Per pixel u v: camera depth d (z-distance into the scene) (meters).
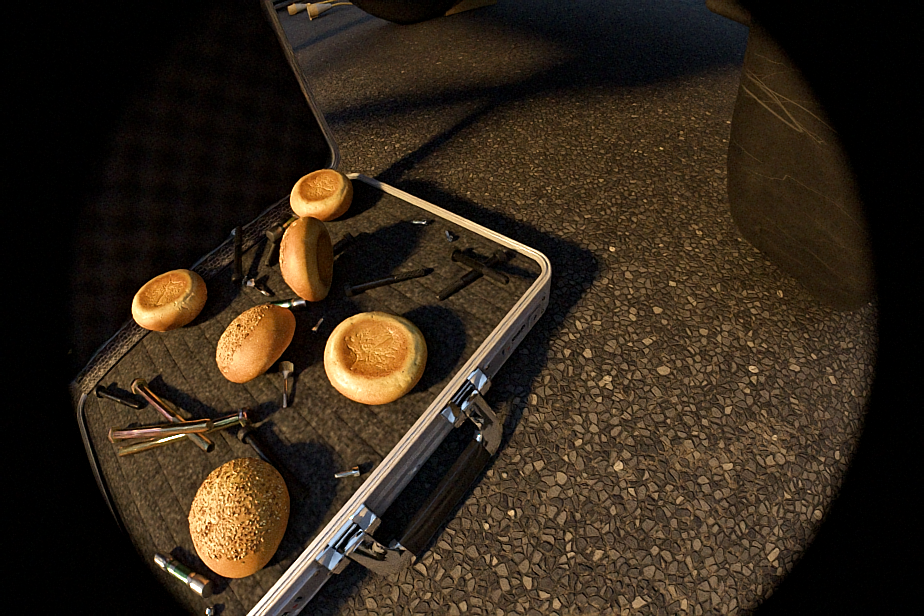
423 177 0.529
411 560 0.241
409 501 0.273
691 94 0.611
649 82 0.652
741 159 0.217
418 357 0.256
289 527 0.222
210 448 0.240
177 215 0.342
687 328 0.332
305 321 0.324
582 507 0.256
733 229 0.400
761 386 0.289
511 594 0.228
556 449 0.283
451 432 0.301
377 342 0.260
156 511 0.231
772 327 0.320
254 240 0.399
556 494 0.264
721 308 0.340
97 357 0.312
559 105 0.620
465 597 0.230
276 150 0.404
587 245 0.410
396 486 0.257
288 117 0.395
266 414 0.273
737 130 0.205
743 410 0.280
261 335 0.258
